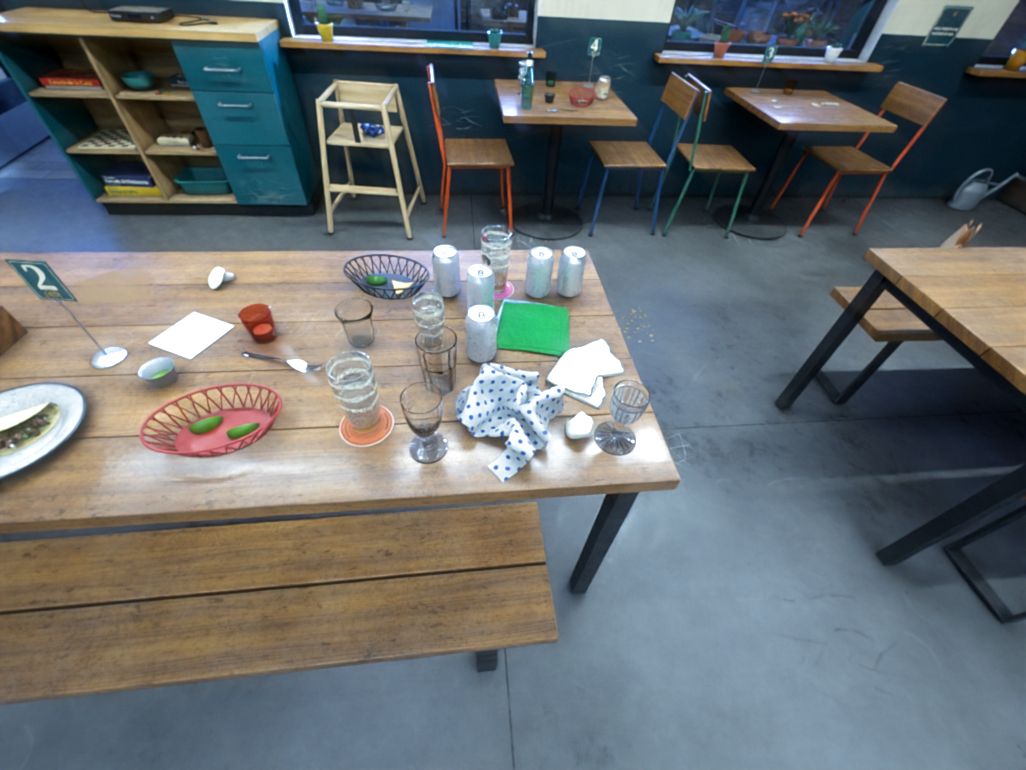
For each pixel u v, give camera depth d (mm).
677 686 1210
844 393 1916
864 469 1739
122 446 786
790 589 1405
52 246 2508
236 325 1022
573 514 1544
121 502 715
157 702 1128
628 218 3116
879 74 2924
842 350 2236
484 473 786
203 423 804
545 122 2238
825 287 2632
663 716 1162
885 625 1346
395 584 932
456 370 959
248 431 806
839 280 2694
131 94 2332
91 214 2773
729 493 1634
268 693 1153
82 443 786
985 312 1218
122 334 982
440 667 1212
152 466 762
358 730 1110
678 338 2234
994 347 1114
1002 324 1183
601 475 796
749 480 1677
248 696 1146
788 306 2477
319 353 973
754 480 1678
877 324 1654
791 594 1395
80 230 2639
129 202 2696
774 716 1175
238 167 2591
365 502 745
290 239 2692
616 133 3034
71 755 1051
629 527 1521
